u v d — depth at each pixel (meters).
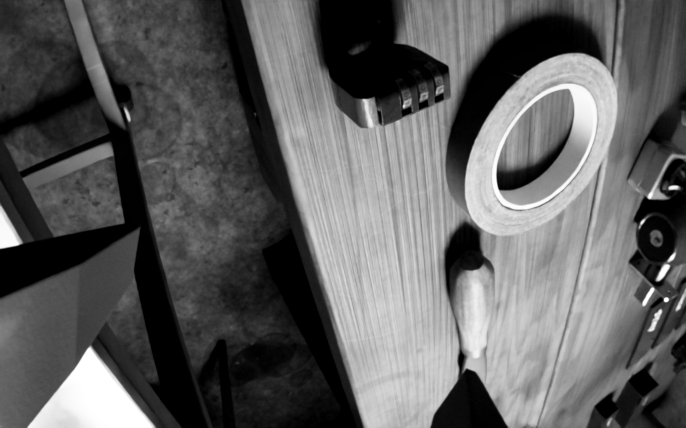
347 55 0.229
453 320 0.387
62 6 0.903
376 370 0.381
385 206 0.290
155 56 1.055
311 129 0.243
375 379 0.388
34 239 0.204
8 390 0.050
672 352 0.782
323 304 0.330
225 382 1.491
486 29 0.252
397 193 0.289
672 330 0.716
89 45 0.792
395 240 0.309
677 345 0.794
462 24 0.244
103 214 1.205
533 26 0.263
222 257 1.437
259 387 1.834
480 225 0.304
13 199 0.192
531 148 0.316
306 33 0.215
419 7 0.229
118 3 0.955
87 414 0.247
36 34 0.907
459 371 0.440
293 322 1.710
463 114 0.272
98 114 1.066
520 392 0.536
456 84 0.264
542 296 0.430
